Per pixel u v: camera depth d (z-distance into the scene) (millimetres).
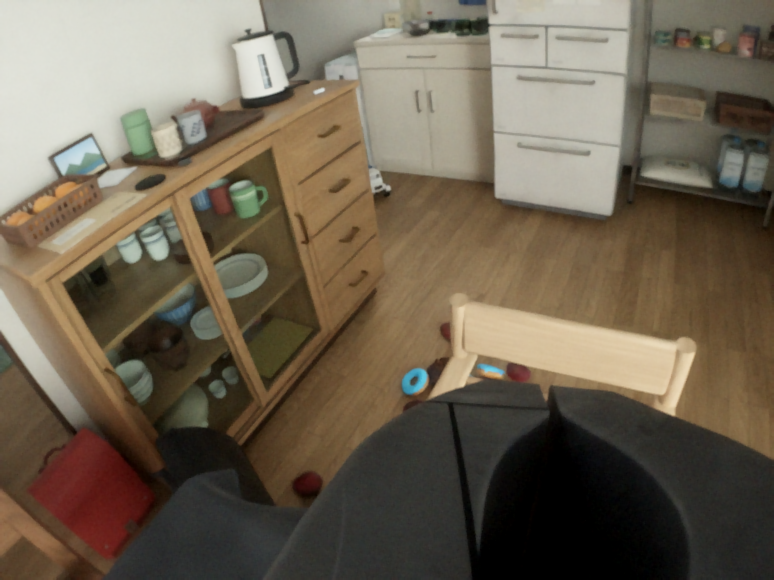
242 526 561
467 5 2575
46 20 954
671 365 601
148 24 1227
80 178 1009
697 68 2167
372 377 1699
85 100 1127
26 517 516
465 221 2478
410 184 2907
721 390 1418
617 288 1910
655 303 1806
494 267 2130
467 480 51
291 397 1664
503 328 700
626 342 614
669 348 587
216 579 505
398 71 2587
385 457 55
